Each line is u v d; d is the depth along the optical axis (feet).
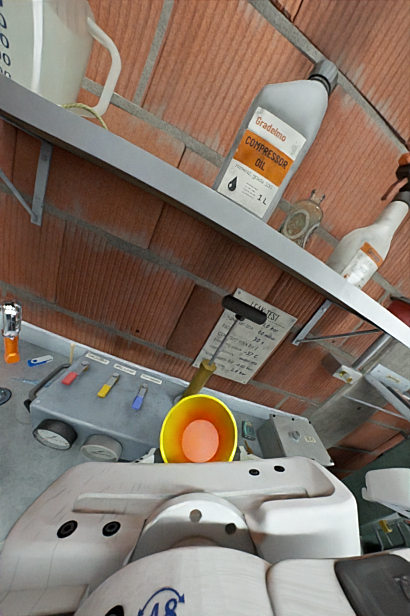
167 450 0.557
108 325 1.545
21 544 0.192
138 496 0.307
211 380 1.927
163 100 0.903
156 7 0.721
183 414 0.721
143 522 0.245
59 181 1.042
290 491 0.332
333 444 2.680
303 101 0.623
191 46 0.796
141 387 1.262
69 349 1.492
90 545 0.201
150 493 0.313
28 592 0.174
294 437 1.588
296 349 1.792
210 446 0.843
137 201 1.137
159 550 0.223
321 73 0.604
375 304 0.772
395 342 1.782
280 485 0.342
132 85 0.859
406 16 0.775
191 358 1.760
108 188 1.088
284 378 1.973
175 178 0.525
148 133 0.971
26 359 1.313
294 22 0.772
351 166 1.101
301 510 0.241
